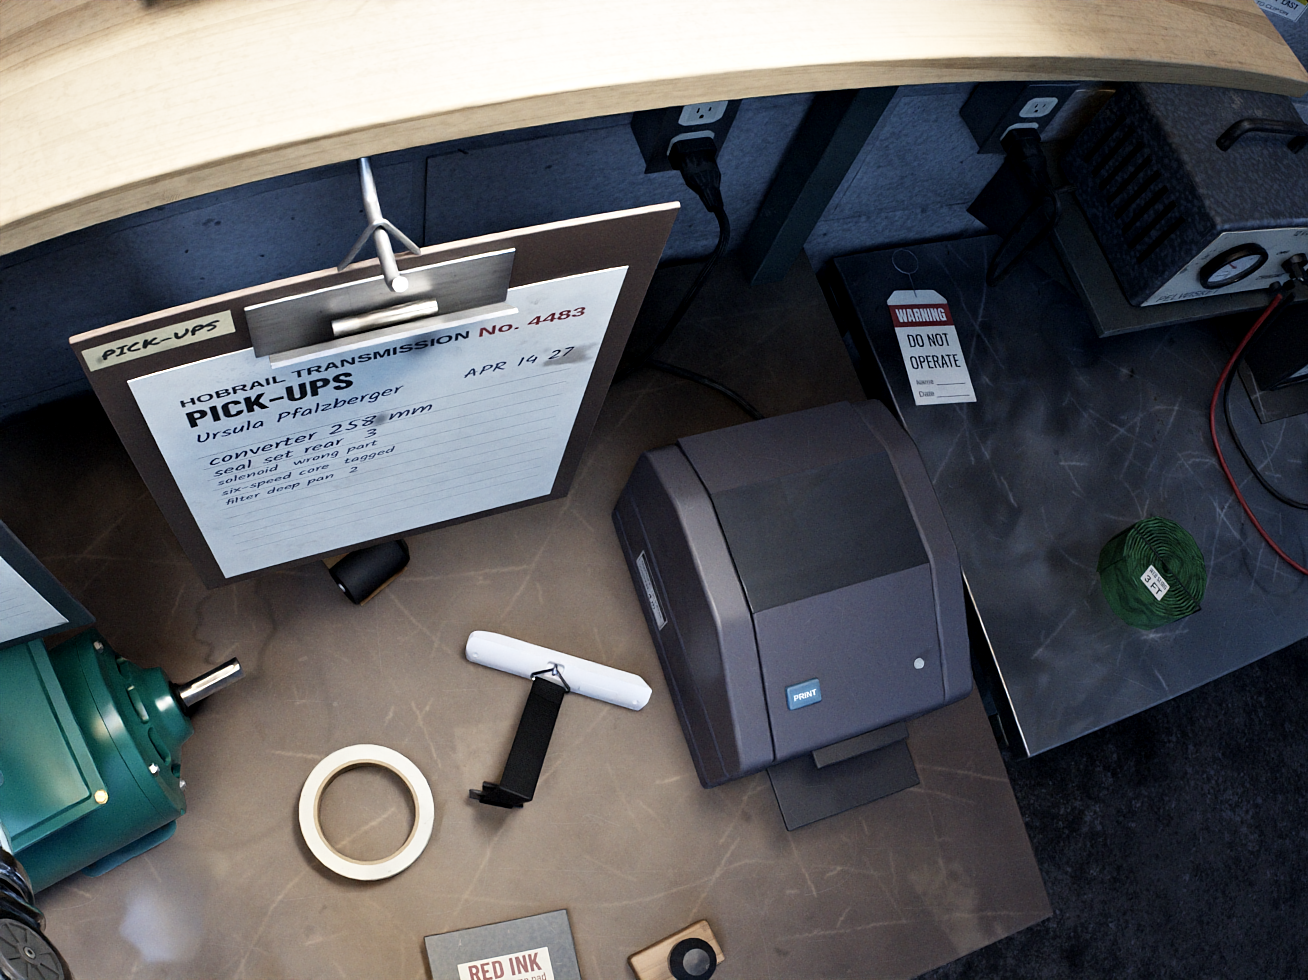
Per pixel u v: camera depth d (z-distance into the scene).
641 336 1.031
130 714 0.720
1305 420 1.237
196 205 0.746
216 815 0.850
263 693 0.883
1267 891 2.016
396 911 0.860
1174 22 0.435
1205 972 1.944
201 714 0.868
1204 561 1.145
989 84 0.888
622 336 0.513
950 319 1.154
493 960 0.847
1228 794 2.051
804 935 0.917
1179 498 1.159
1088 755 2.008
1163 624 1.087
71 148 0.312
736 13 0.375
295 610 0.905
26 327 0.789
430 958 0.839
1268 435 1.215
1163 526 1.086
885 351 1.127
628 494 0.902
